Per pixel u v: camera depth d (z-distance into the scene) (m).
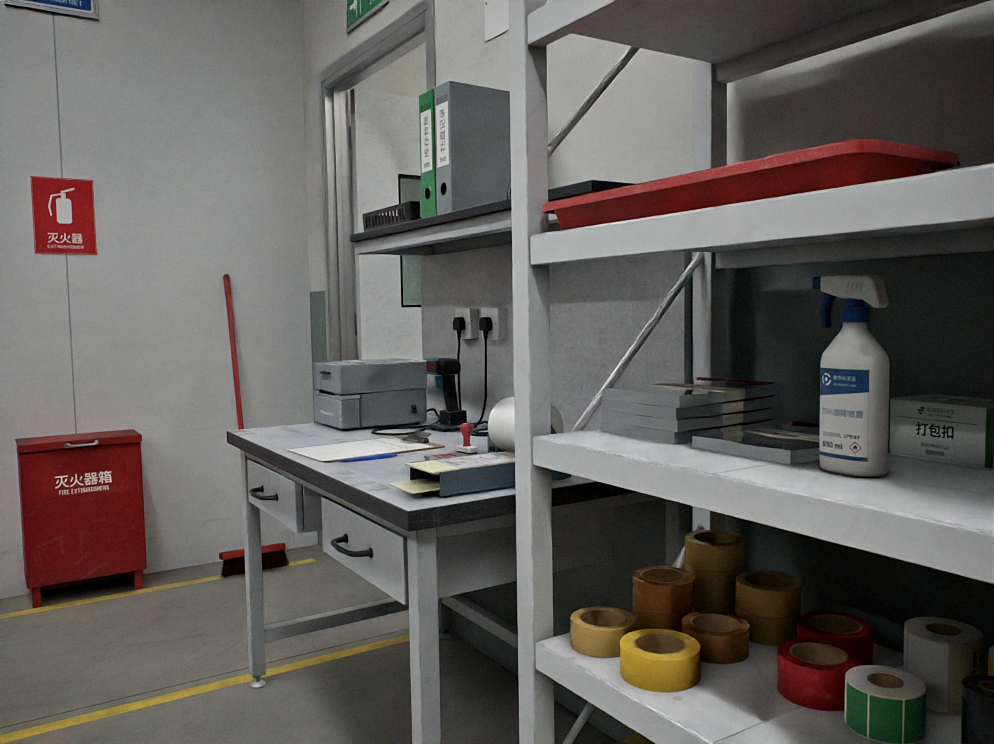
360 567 1.657
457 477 1.485
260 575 2.396
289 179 3.747
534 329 1.391
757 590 1.394
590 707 1.529
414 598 1.446
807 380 1.546
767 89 1.589
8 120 3.149
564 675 1.357
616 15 1.312
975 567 0.780
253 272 3.682
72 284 3.296
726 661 1.321
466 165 2.044
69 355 3.304
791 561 1.599
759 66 1.500
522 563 1.440
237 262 3.642
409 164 3.713
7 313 3.181
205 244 3.564
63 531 3.139
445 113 2.026
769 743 1.079
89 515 3.185
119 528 3.246
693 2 1.261
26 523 3.071
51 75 3.218
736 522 1.712
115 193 3.363
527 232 1.374
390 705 2.292
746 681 1.259
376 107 3.607
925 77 1.327
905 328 1.377
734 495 1.027
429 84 2.724
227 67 3.574
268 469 2.163
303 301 3.813
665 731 1.158
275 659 2.611
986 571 0.772
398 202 3.692
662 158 1.839
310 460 1.876
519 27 1.361
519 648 1.463
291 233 3.765
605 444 1.299
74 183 3.278
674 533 1.778
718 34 1.410
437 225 2.101
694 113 1.625
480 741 2.092
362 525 1.636
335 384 2.344
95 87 3.303
